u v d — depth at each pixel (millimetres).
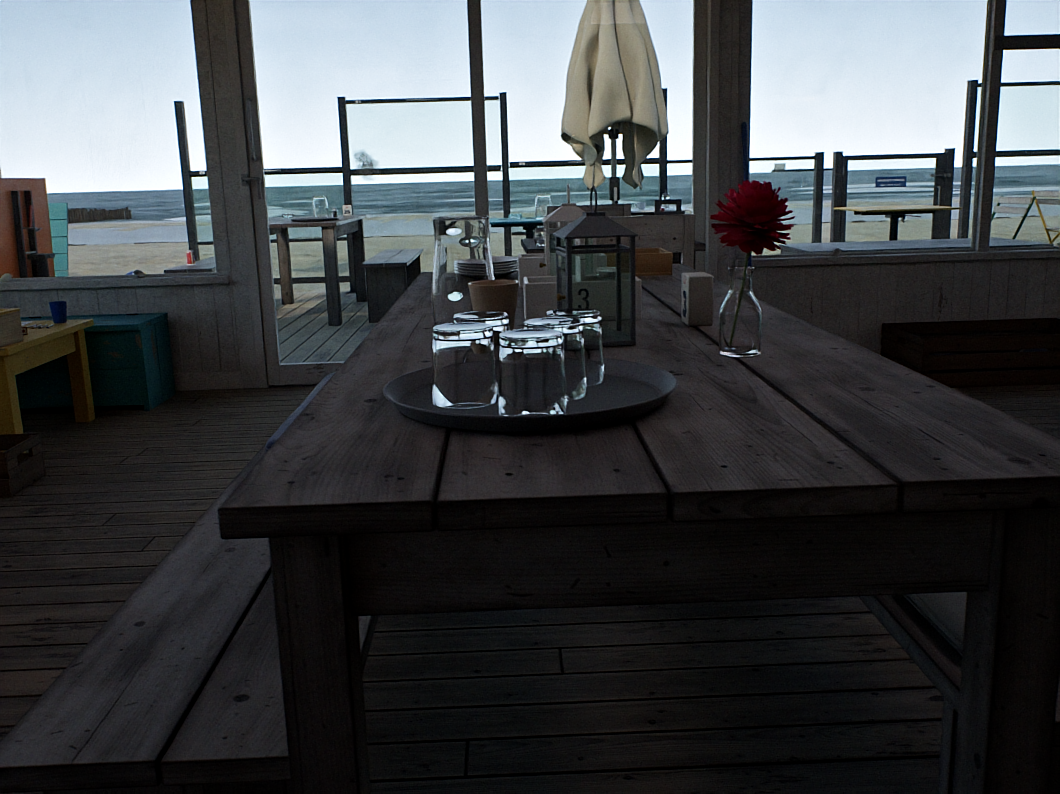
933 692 1965
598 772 1739
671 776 1715
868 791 1658
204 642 1253
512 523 849
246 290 5013
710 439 1014
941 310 5153
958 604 1207
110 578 2664
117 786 1001
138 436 4191
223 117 4830
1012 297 5149
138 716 1081
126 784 1000
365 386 1323
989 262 5106
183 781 1002
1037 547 904
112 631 1292
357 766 931
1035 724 943
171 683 1151
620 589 922
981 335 5137
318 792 934
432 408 1160
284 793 1120
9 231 5351
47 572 2718
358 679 952
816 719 1880
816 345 1530
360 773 944
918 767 1721
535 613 2374
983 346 4624
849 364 1373
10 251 5362
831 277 5096
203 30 4755
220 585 1431
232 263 4982
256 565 1503
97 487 3485
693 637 2228
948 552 924
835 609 2349
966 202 9473
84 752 1015
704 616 2332
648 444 1002
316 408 1201
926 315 5156
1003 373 4657
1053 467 881
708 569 920
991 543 926
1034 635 923
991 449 942
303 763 927
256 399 4851
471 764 1767
